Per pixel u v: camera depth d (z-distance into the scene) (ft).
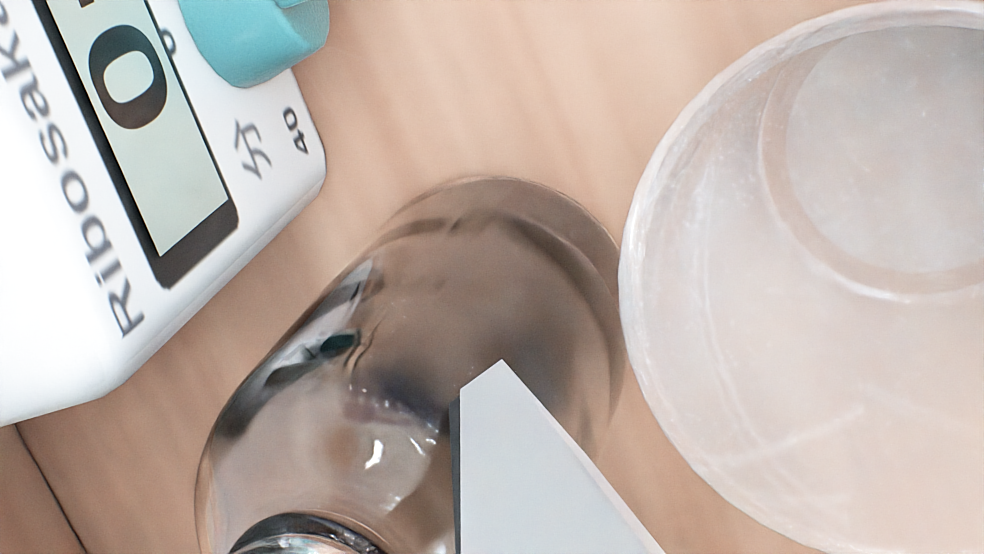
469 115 0.771
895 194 0.740
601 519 0.436
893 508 0.793
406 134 0.781
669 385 0.796
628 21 0.740
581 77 0.753
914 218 0.742
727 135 0.748
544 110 0.762
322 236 0.809
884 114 0.729
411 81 0.772
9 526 0.849
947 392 0.767
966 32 0.710
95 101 0.600
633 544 0.416
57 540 0.879
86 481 0.889
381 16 0.764
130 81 0.627
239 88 0.712
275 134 0.732
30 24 0.579
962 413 0.769
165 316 0.613
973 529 0.787
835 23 0.720
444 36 0.761
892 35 0.717
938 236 0.743
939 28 0.711
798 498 0.802
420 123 0.778
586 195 0.772
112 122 0.607
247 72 0.696
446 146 0.779
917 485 0.786
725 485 0.808
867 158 0.737
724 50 0.735
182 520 0.884
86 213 0.580
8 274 0.565
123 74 0.623
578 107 0.758
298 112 0.760
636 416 0.805
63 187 0.571
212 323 0.839
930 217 0.740
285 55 0.694
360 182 0.795
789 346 0.776
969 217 0.737
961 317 0.753
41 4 0.588
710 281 0.773
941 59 0.716
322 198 0.802
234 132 0.697
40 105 0.571
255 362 0.841
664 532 0.824
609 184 0.768
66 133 0.582
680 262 0.773
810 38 0.725
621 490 0.821
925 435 0.776
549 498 0.464
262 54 0.689
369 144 0.787
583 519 0.442
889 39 0.718
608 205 0.771
